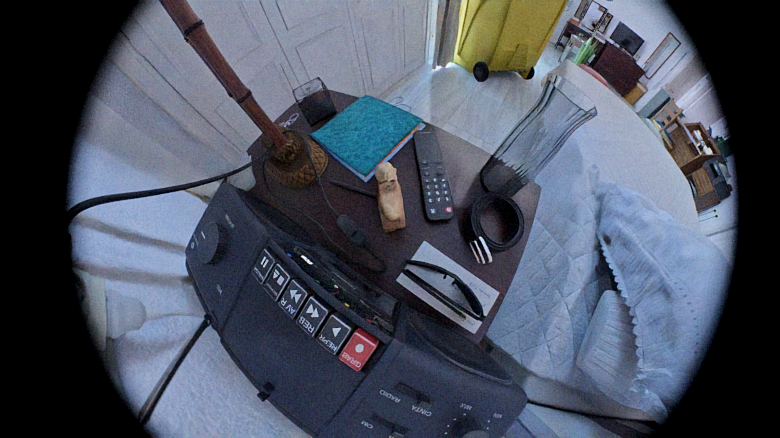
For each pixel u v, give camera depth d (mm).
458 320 213
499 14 707
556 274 300
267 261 104
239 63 334
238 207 128
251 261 108
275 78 493
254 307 97
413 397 76
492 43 939
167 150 256
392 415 71
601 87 600
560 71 757
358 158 306
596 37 1292
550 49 2084
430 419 69
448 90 1247
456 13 918
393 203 172
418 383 80
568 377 173
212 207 129
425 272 239
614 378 86
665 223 110
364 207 285
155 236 109
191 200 258
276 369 81
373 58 858
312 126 363
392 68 1060
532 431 92
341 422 67
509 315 380
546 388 183
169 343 53
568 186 401
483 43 1011
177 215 183
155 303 63
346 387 79
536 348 227
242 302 98
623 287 145
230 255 111
